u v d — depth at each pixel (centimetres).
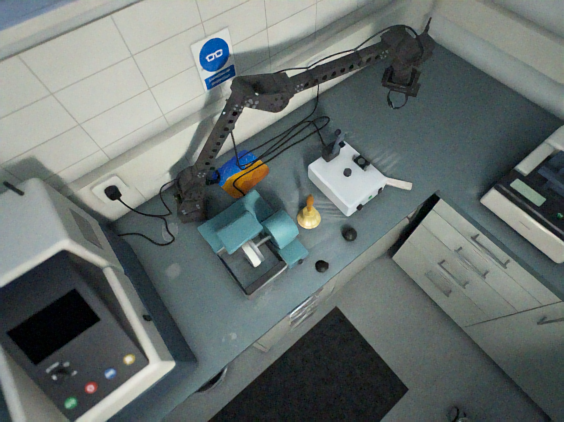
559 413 140.9
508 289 120.8
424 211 177.6
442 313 180.3
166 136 97.0
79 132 81.6
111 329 61.4
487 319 143.7
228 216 106.2
